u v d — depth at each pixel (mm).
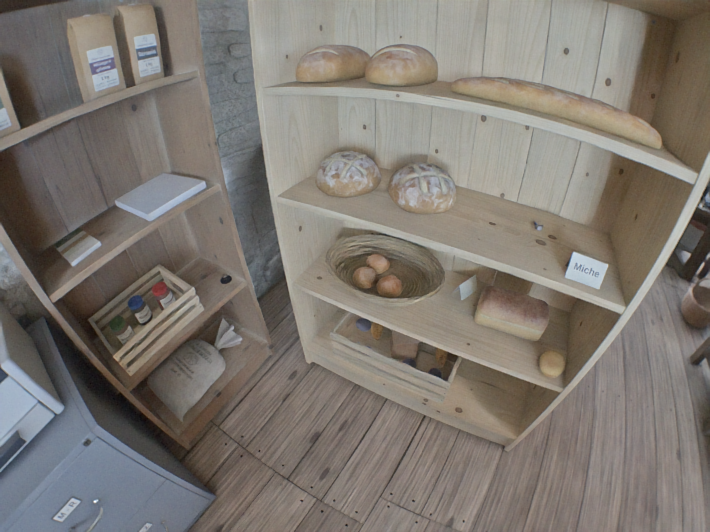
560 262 645
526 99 475
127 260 948
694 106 330
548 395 850
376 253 1234
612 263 645
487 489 946
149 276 1013
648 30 411
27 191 552
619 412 1104
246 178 1408
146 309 919
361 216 790
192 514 793
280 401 1273
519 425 1017
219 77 1043
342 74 674
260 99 706
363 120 978
